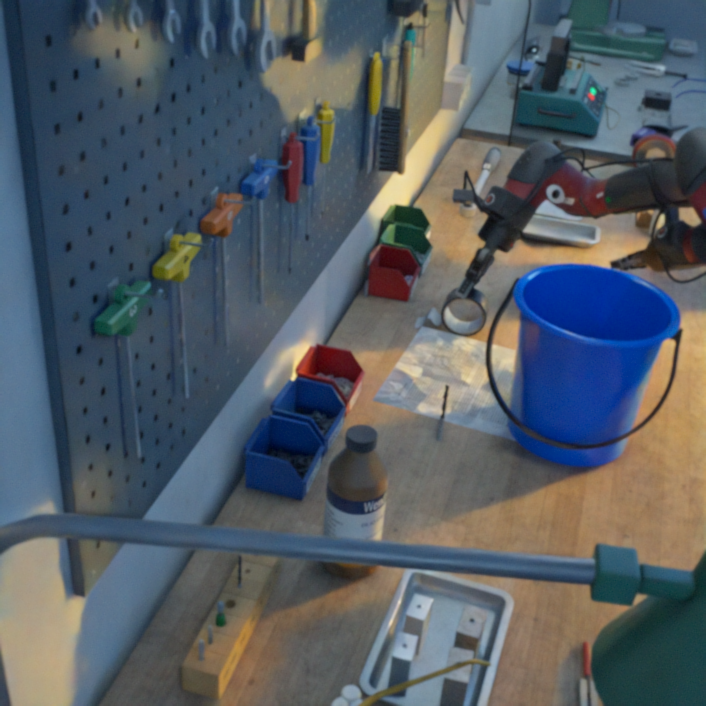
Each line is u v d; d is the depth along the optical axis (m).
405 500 1.563
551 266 1.708
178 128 1.082
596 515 1.565
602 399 1.581
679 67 3.856
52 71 0.821
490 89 3.437
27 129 0.811
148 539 0.700
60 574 1.071
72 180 0.889
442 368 1.897
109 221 0.974
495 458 1.671
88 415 1.021
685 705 0.649
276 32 1.313
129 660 1.261
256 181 1.306
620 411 1.609
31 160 0.825
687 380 1.923
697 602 0.650
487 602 1.380
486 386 1.855
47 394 0.959
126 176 0.988
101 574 1.140
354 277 2.152
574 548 1.497
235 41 1.131
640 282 1.686
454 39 2.718
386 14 1.863
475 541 1.494
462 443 1.700
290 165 1.434
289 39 1.368
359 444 1.294
